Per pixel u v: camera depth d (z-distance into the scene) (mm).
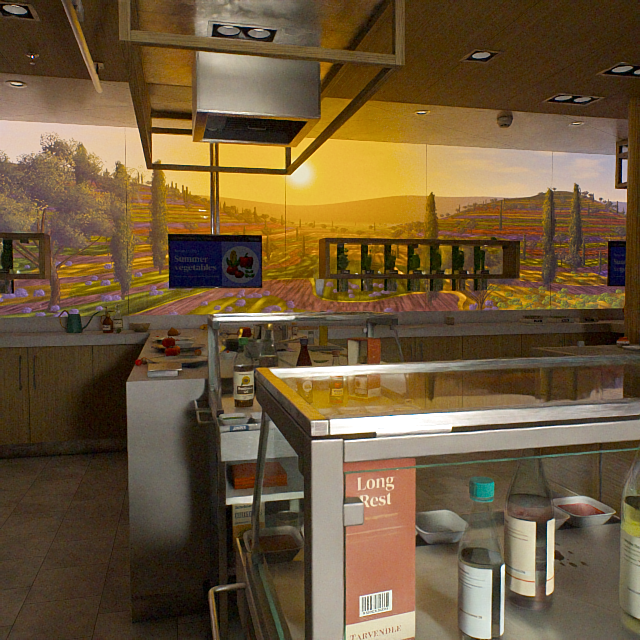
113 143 4855
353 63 2390
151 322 4986
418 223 5523
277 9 2588
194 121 3164
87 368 4502
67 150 4774
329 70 3318
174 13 2621
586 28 2794
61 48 2997
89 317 4867
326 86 3467
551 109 4069
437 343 5183
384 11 2523
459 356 5239
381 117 4627
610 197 6006
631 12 2633
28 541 2991
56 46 2972
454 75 3406
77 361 4483
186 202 5014
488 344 5301
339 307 5376
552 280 5889
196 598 2312
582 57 3147
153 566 2264
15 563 2752
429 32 2829
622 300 6095
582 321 5690
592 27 2783
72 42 2925
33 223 4738
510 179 5729
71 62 3183
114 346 4542
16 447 4468
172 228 4996
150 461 2244
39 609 2356
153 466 2248
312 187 5267
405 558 648
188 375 2356
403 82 3518
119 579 2596
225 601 1855
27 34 2830
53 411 4458
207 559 2312
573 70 3336
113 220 4881
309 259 5290
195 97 2995
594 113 4168
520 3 2544
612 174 5999
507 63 3227
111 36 2857
